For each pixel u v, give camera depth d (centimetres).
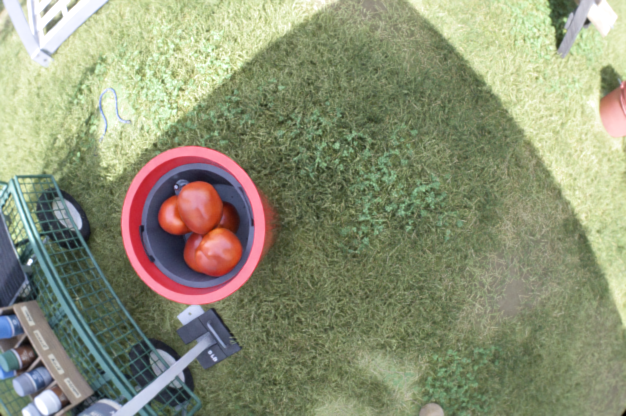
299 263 107.5
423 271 105.6
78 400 64.9
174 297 59.1
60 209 96.1
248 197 64.7
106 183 112.7
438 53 114.0
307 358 102.0
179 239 78.5
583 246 105.3
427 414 95.8
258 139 112.3
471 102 112.6
